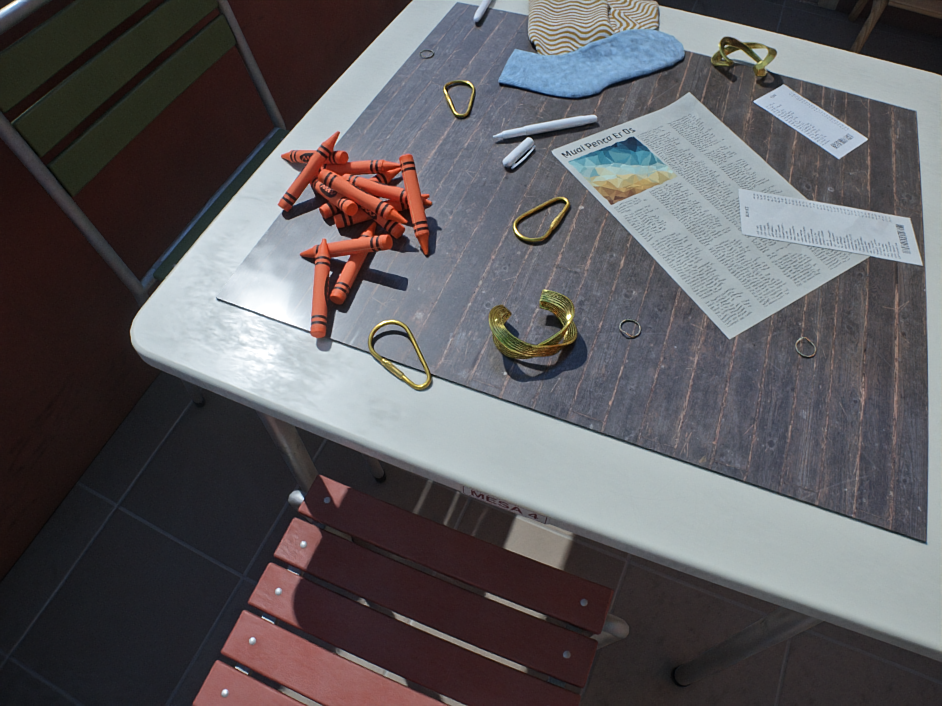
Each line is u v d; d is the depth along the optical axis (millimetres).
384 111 760
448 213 662
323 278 587
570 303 558
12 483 1124
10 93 766
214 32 1043
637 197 673
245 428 1356
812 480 495
